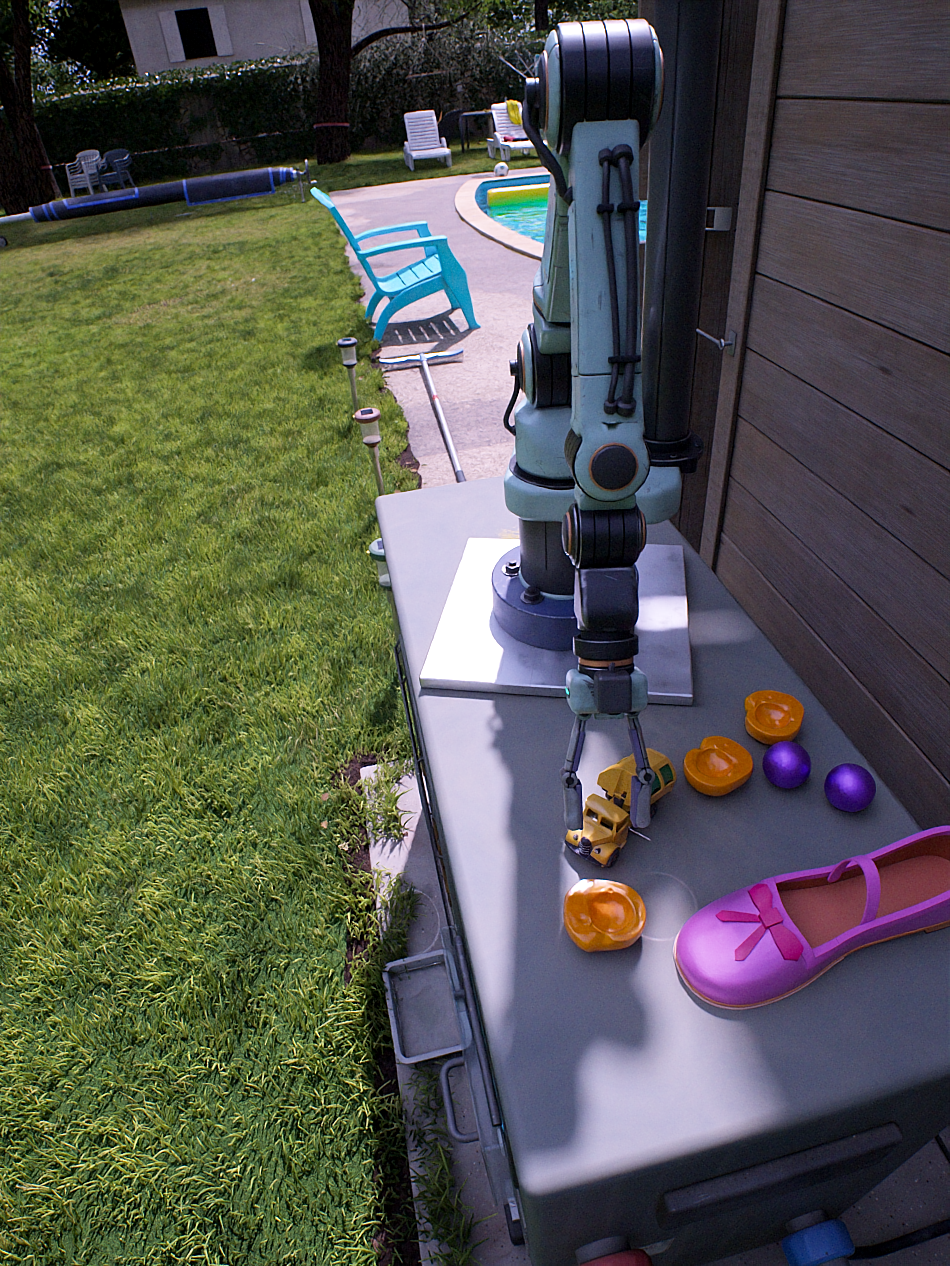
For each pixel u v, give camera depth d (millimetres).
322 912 1404
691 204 593
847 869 547
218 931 1382
